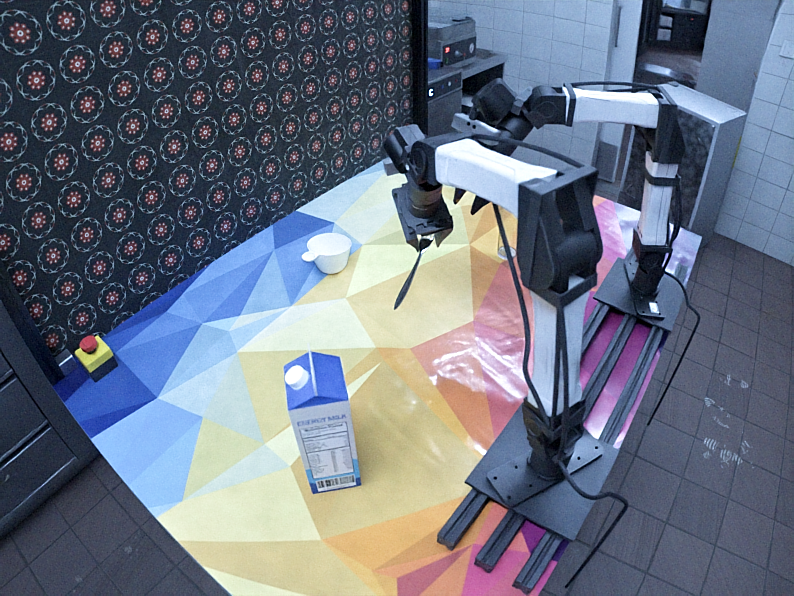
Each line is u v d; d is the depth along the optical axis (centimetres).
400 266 126.7
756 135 232.4
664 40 733.7
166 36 91.9
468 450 86.5
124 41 84.6
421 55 159.8
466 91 333.2
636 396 90.1
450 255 129.8
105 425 89.9
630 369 99.1
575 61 279.1
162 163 105.8
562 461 72.0
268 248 134.1
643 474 162.7
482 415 92.1
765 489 150.7
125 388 97.4
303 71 128.1
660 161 87.0
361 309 114.9
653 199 94.7
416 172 73.8
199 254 125.6
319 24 124.7
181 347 106.5
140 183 103.1
